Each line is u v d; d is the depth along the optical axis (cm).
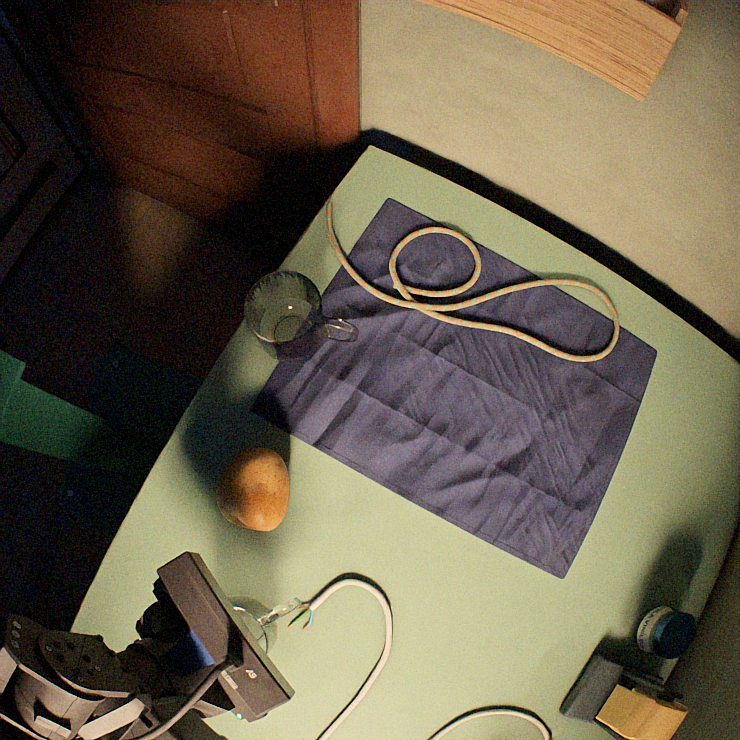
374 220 62.1
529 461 54.3
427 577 51.2
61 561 120.4
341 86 63.0
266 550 52.0
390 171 64.2
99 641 28.1
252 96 78.9
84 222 149.1
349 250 61.1
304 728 46.2
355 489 53.8
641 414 55.6
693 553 50.6
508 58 46.6
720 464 53.5
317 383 56.7
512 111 53.9
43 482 126.5
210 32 64.9
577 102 46.8
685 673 44.2
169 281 142.4
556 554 51.4
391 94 62.2
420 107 61.9
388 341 57.9
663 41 28.1
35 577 118.5
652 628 46.6
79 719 21.5
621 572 50.6
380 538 52.4
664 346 57.8
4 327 139.6
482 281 59.9
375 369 57.1
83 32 75.5
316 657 48.8
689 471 53.5
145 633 35.8
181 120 95.2
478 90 53.7
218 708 33.7
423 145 69.1
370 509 53.2
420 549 52.0
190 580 31.3
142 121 104.2
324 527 52.7
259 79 71.8
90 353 136.8
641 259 63.1
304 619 50.0
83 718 21.9
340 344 57.9
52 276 144.0
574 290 59.8
